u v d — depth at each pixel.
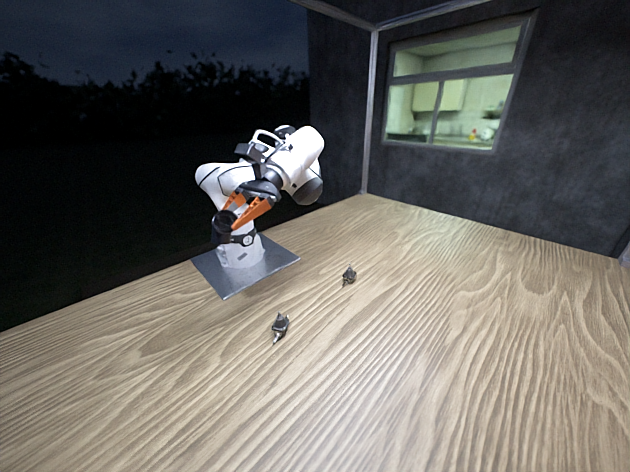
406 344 0.600
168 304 0.737
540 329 0.636
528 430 0.436
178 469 0.394
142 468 0.396
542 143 1.767
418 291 0.776
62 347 0.605
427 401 0.482
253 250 0.898
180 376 0.534
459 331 0.633
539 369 0.538
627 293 0.755
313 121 3.442
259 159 0.461
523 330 0.634
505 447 0.414
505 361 0.556
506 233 1.133
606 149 1.555
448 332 0.631
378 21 2.340
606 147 1.552
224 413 0.467
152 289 0.801
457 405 0.474
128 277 2.212
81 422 0.456
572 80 1.566
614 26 1.387
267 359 0.568
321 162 3.598
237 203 0.497
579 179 1.688
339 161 3.321
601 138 1.556
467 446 0.416
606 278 0.824
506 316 0.677
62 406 0.482
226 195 0.778
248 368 0.549
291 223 1.267
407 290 0.781
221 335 0.631
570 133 1.648
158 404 0.483
